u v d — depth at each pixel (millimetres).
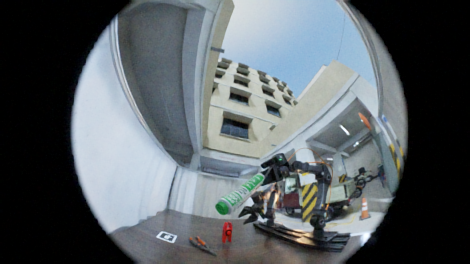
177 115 2281
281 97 10162
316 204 320
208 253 185
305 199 1632
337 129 2231
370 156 2241
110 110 119
